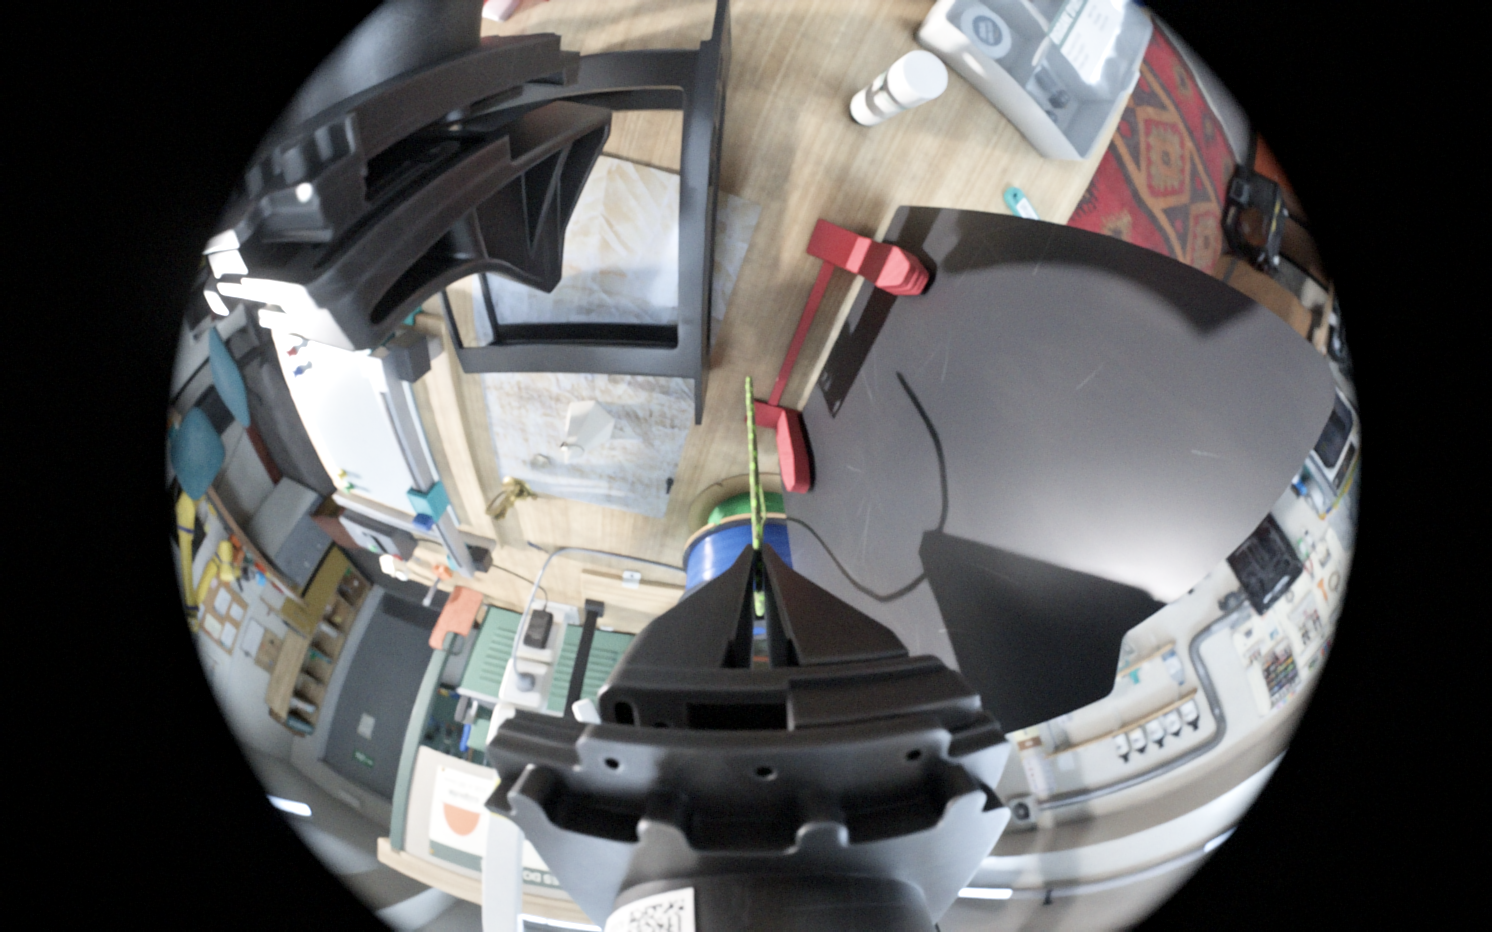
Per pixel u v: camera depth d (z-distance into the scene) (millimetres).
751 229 219
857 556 184
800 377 309
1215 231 558
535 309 242
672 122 165
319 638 1476
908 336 175
